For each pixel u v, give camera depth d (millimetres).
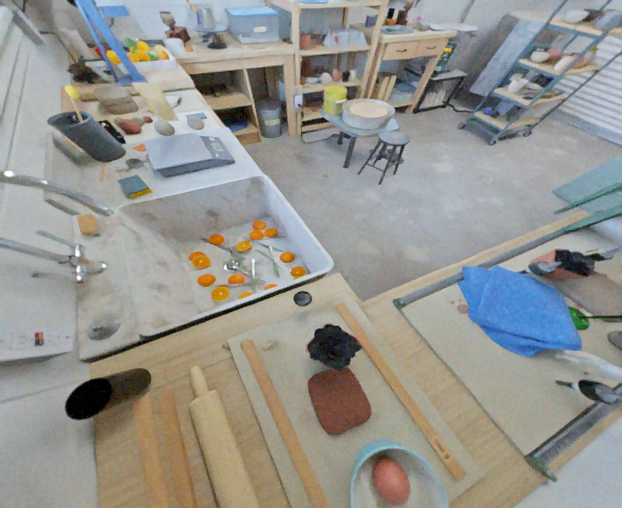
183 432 396
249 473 359
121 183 711
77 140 712
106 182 750
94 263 518
